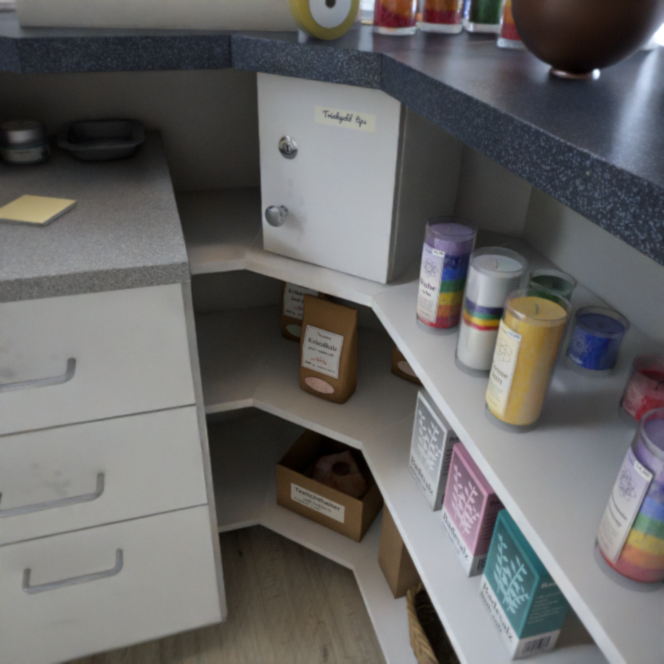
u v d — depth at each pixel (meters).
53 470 0.817
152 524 0.921
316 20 0.744
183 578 1.006
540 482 0.585
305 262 0.959
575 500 0.568
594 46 0.550
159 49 0.767
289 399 1.116
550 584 0.651
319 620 1.207
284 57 0.759
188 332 0.786
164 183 0.894
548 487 0.580
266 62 0.774
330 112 0.813
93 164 0.956
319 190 0.879
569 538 0.531
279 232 0.952
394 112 0.771
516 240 1.050
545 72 0.622
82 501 0.806
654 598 0.485
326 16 0.748
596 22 0.531
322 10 0.742
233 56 0.794
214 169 1.197
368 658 1.146
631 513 0.459
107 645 1.041
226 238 1.025
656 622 0.468
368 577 1.179
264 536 1.370
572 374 0.731
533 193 1.009
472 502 0.770
